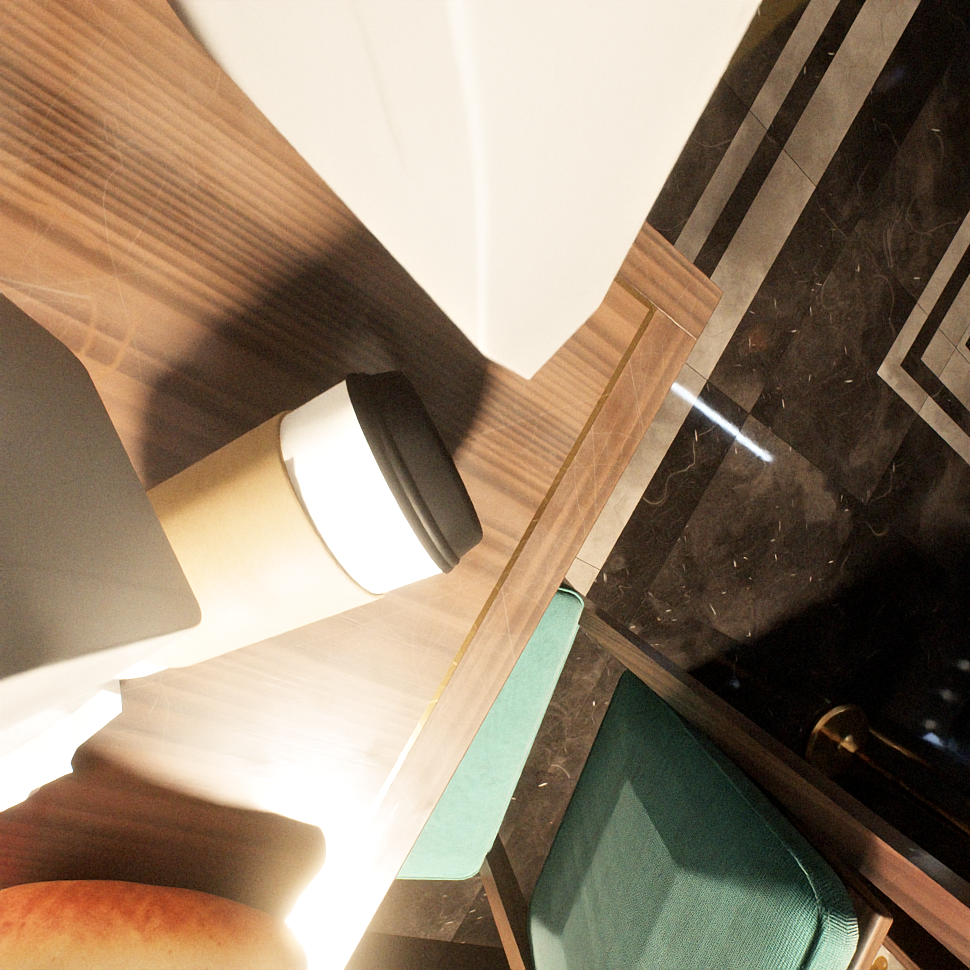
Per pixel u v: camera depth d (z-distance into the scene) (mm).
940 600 1466
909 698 1514
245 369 134
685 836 307
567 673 1091
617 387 170
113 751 142
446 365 151
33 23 108
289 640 152
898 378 1232
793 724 1367
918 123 1097
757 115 971
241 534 89
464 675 174
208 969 135
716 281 1015
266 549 89
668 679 387
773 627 1267
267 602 94
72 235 117
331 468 89
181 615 53
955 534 1427
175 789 150
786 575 1245
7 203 112
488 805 520
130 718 142
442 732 175
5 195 112
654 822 336
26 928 120
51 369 61
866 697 1446
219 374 132
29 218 114
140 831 149
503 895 498
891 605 1399
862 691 1434
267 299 132
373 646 161
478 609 170
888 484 1297
